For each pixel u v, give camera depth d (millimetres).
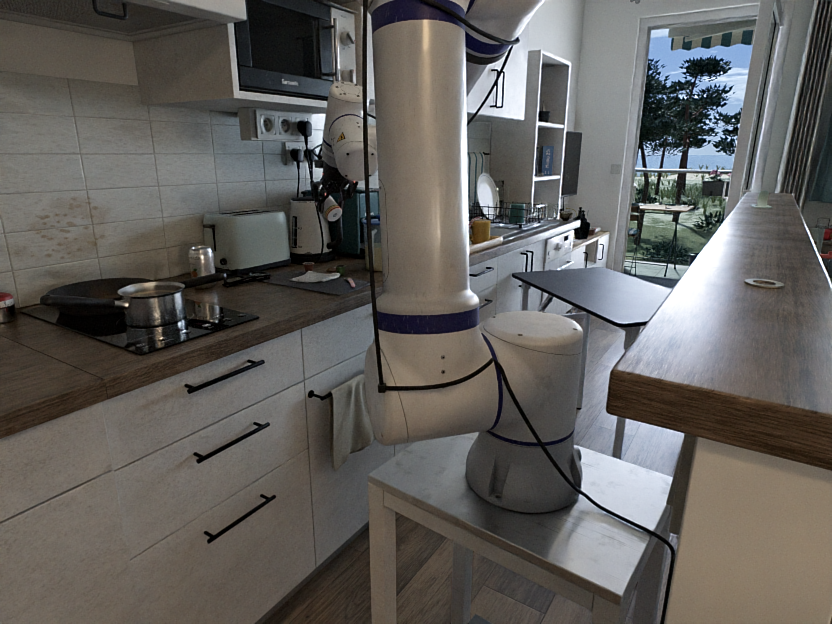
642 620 990
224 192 1756
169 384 1055
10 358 995
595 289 2160
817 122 3617
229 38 1247
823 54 3573
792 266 611
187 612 1182
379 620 1009
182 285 1241
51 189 1331
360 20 1615
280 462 1358
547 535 786
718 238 812
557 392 803
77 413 895
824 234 3386
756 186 4080
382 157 734
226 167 1748
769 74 3788
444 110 702
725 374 310
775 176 3960
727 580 319
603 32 4358
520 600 1572
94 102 1383
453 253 738
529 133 3192
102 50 1386
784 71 3788
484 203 2965
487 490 856
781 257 664
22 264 1304
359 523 1711
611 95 4436
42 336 1114
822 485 280
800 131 3695
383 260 770
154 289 1261
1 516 823
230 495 1234
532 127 3174
